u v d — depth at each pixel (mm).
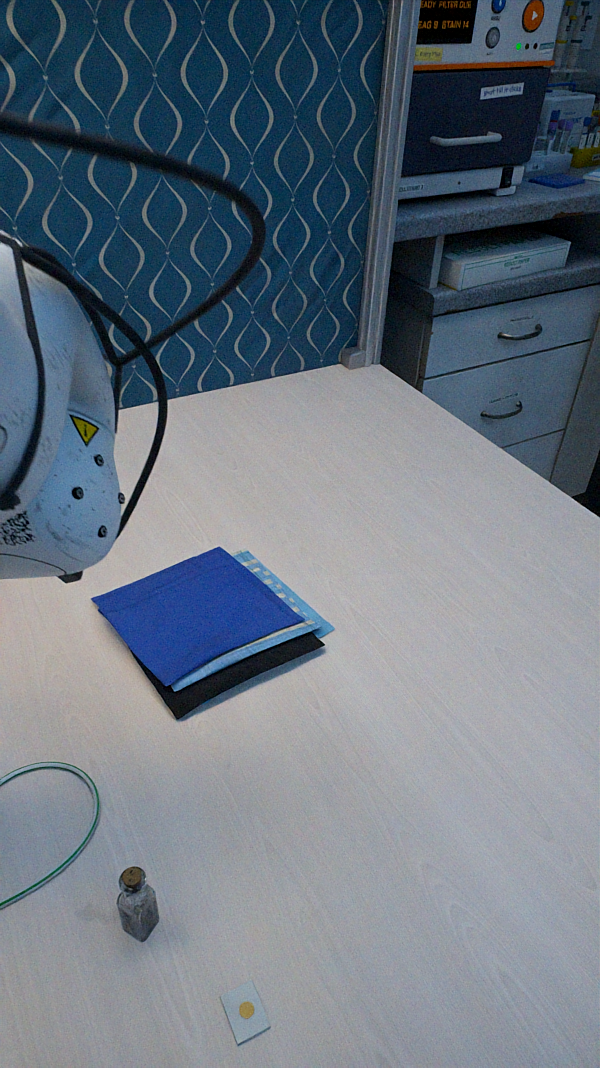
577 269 1492
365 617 738
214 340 1079
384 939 493
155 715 634
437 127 1178
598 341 1667
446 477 948
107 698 648
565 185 1400
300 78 930
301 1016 456
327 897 514
